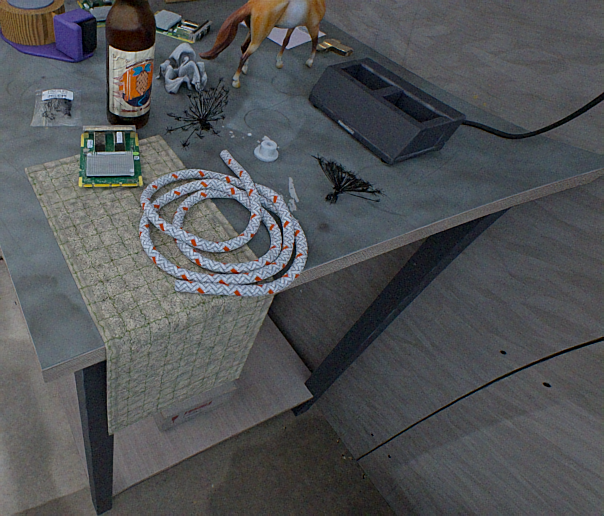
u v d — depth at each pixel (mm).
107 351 394
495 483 863
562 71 609
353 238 494
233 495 1137
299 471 1182
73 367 399
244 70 708
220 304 428
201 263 445
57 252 461
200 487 1145
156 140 589
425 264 746
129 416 534
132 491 1131
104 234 476
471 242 707
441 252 715
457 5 676
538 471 794
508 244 698
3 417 1234
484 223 659
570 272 655
